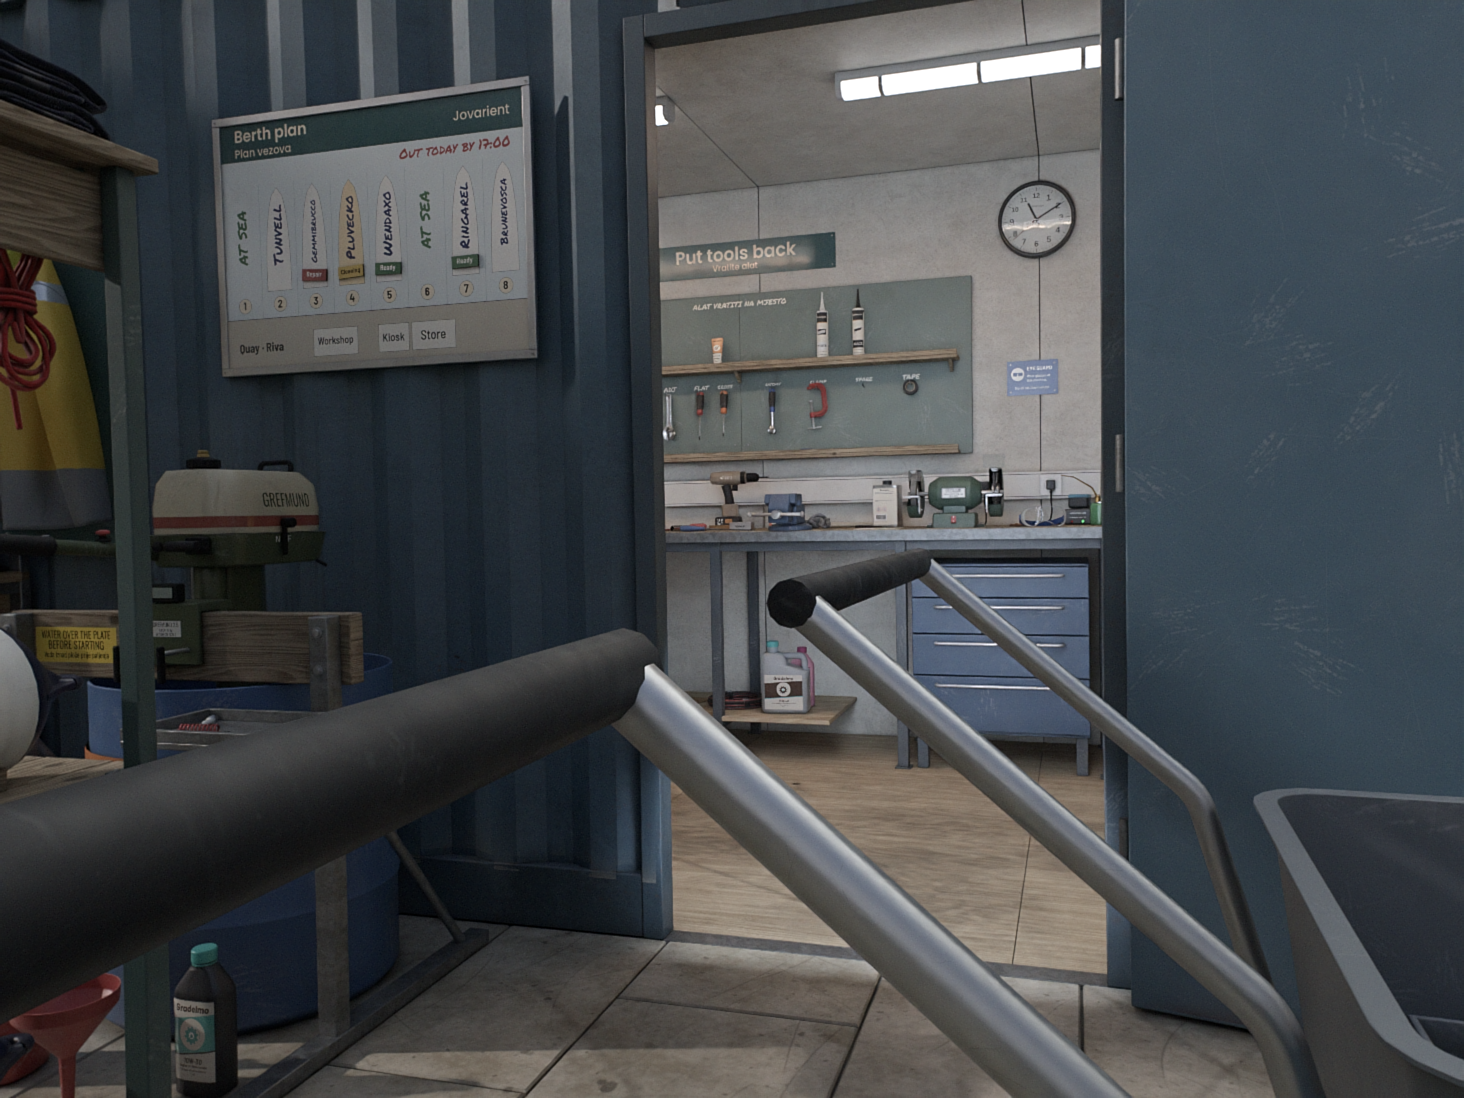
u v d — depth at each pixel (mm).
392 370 2713
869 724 4814
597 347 2553
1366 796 1045
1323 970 836
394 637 2740
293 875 210
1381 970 1031
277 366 2790
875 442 4739
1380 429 1916
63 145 1393
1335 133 1933
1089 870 617
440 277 2652
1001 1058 340
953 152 4459
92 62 2984
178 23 2899
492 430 2640
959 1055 1998
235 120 2798
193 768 191
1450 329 1863
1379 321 1911
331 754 218
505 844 2670
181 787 185
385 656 2524
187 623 2144
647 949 2501
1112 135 2205
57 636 2258
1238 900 1036
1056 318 4526
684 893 2859
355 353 2728
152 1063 1510
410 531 2715
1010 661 4044
